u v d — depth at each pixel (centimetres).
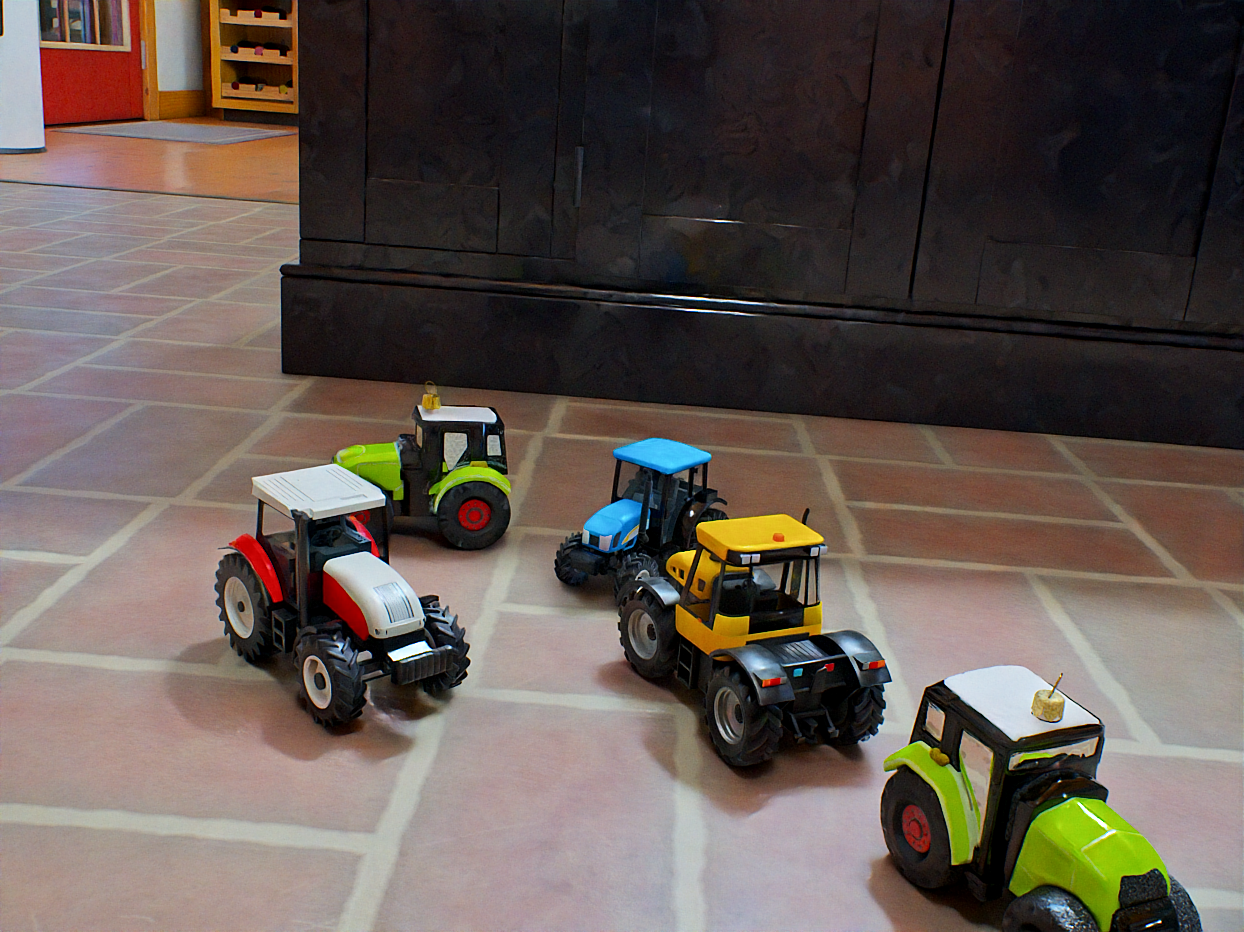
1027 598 76.9
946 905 47.0
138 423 98.6
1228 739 61.2
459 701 59.3
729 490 93.1
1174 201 109.0
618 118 108.1
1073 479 102.3
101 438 94.3
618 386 115.9
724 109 108.2
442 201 112.8
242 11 487.7
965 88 106.2
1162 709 63.8
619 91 107.4
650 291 113.6
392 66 110.1
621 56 106.5
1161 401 114.2
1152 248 110.3
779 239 110.7
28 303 139.2
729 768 55.3
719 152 109.4
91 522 77.8
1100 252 109.9
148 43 462.8
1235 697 65.7
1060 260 110.2
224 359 120.8
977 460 105.7
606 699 60.6
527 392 116.5
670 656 60.9
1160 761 58.7
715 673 55.8
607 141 108.7
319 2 108.0
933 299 111.7
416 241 114.0
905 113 107.0
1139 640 72.0
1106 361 113.3
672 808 51.9
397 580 57.4
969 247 110.2
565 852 48.5
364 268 114.5
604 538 70.2
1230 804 55.4
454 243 113.9
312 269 113.8
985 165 108.0
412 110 111.1
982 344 113.3
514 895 45.7
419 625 56.8
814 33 106.1
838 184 109.8
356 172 112.3
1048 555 84.5
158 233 196.9
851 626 71.0
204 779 51.5
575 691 61.1
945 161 108.0
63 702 56.6
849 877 48.2
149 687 58.5
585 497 89.2
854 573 78.8
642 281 114.2
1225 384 113.5
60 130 384.7
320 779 52.1
